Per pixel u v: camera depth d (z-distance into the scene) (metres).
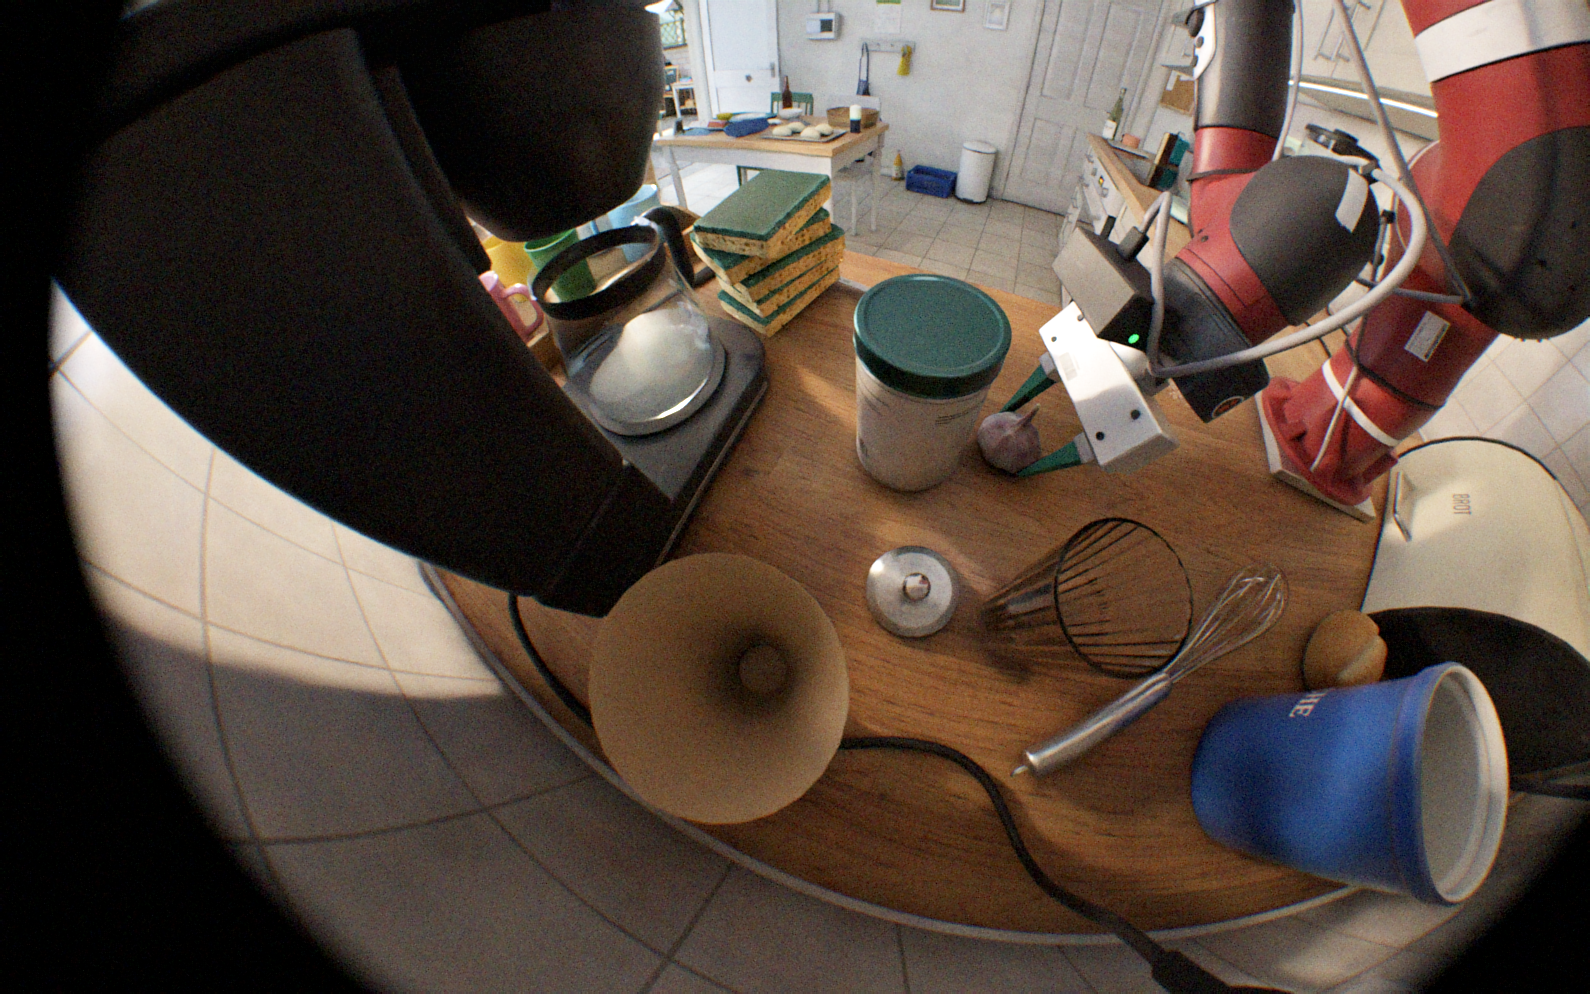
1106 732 0.140
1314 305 0.137
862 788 0.133
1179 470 0.305
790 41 2.705
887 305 0.218
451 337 0.074
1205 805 0.095
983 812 0.122
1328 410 0.266
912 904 0.080
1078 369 0.249
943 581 0.229
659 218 0.263
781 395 0.346
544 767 0.085
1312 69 0.450
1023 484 0.295
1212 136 0.234
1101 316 0.164
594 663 0.102
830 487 0.283
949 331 0.205
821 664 0.138
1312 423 0.284
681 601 0.148
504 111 0.086
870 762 0.145
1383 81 0.276
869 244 2.356
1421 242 0.061
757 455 0.297
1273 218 0.138
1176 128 1.804
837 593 0.224
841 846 0.106
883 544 0.253
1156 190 1.074
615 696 0.100
